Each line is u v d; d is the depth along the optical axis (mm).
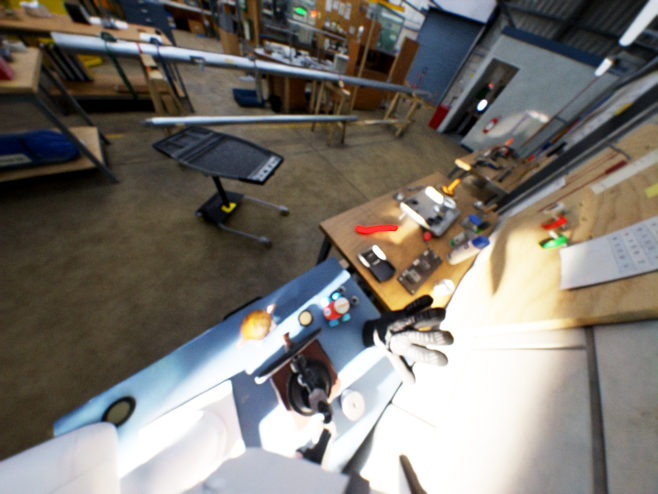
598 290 293
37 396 808
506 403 271
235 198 1754
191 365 395
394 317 393
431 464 272
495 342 391
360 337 528
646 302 227
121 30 1963
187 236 1503
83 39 1177
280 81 3337
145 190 1662
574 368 244
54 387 841
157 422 326
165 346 1053
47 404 804
